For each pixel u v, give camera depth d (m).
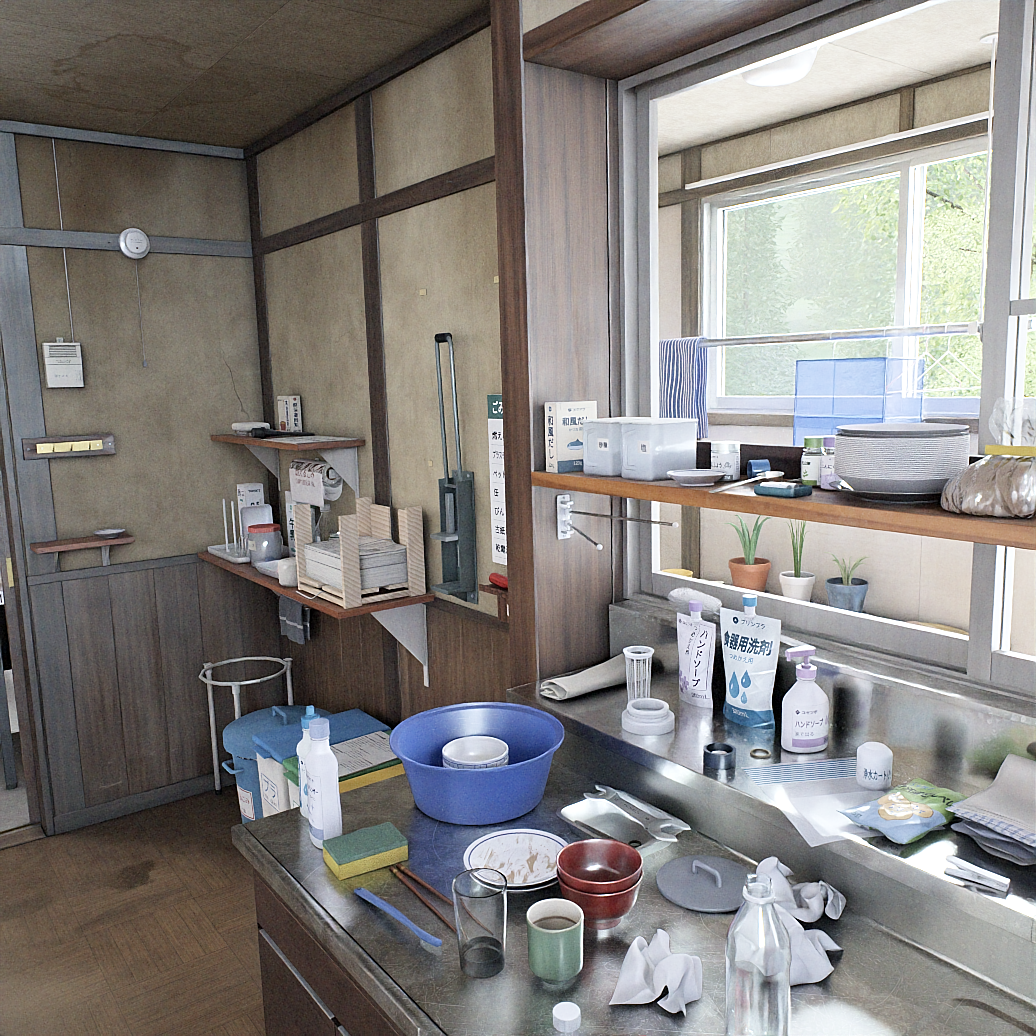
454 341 2.512
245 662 3.732
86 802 3.424
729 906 1.309
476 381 2.449
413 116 2.549
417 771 1.579
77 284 3.220
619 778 1.669
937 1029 1.071
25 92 2.751
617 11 1.588
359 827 1.585
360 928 1.293
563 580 2.013
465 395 2.499
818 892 1.267
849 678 1.588
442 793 1.564
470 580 2.548
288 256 3.315
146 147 3.288
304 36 2.367
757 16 1.614
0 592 3.638
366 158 2.774
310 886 1.405
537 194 1.863
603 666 1.946
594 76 1.916
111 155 3.240
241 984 2.499
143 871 3.094
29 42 2.355
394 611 2.754
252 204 3.511
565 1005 1.100
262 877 1.590
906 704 1.506
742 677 1.674
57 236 3.161
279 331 3.456
